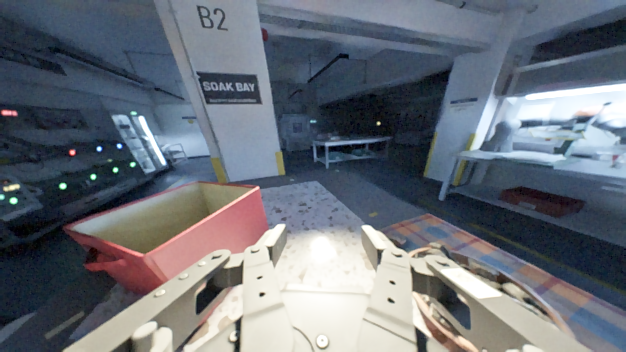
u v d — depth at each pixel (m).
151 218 0.440
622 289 0.947
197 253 0.299
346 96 4.583
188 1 0.808
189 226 0.539
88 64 1.945
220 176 1.187
